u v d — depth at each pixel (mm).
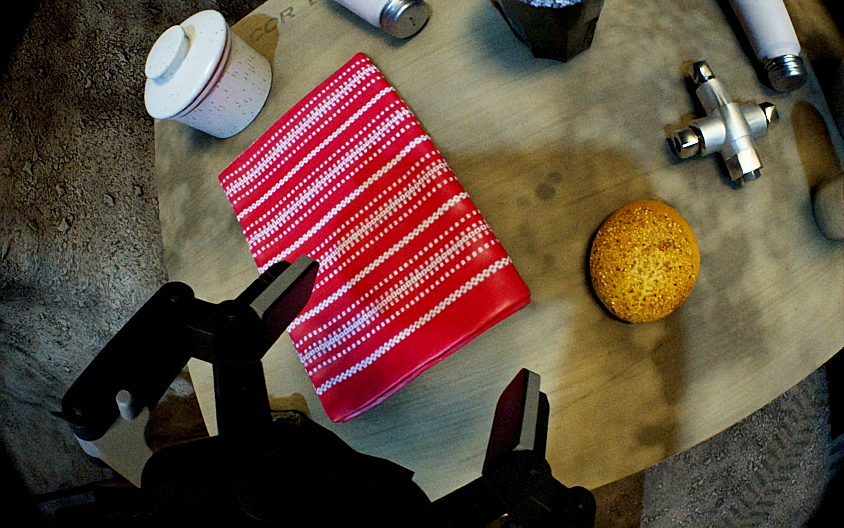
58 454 1411
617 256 229
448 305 270
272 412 322
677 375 237
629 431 243
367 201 303
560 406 259
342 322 297
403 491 93
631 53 266
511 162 286
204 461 78
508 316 261
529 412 131
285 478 76
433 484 277
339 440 99
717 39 244
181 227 374
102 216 717
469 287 266
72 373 896
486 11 303
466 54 304
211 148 373
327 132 319
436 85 308
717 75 244
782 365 210
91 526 833
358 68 312
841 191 168
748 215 231
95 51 781
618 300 231
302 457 90
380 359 284
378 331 289
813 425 737
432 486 277
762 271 224
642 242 222
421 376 289
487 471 128
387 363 279
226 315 112
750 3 199
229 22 1128
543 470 110
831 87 199
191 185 376
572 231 269
